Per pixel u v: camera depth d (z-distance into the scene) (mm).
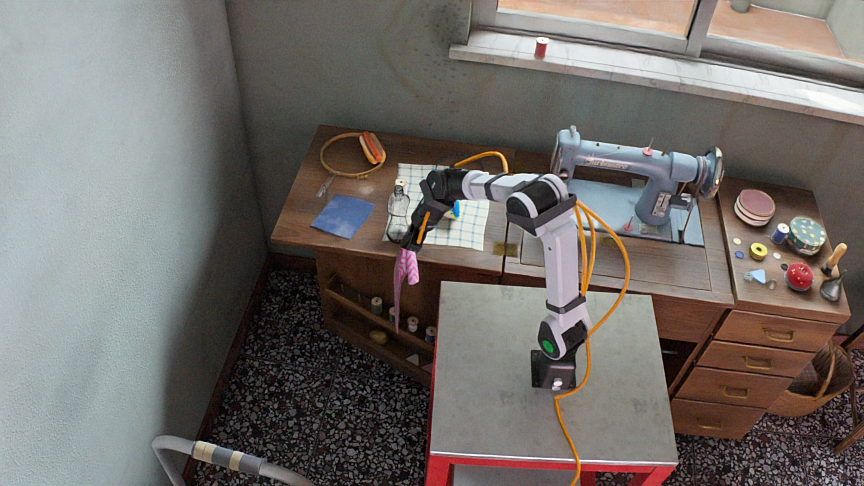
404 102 1893
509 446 1244
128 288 1457
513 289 1498
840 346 2240
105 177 1296
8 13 924
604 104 1790
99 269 1321
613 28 1722
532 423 1278
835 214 1924
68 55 1102
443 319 1436
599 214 1714
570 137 1586
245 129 2054
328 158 1825
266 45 1817
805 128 1724
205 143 1770
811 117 1695
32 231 1080
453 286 1497
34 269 1099
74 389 1271
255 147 2110
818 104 1644
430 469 1293
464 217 1695
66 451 1257
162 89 1477
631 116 1803
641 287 1566
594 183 1791
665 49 1739
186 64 1576
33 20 987
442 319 1436
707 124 1777
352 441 2074
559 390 1329
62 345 1214
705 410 1913
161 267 1613
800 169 1827
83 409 1313
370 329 2065
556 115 1843
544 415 1291
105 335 1377
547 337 1244
